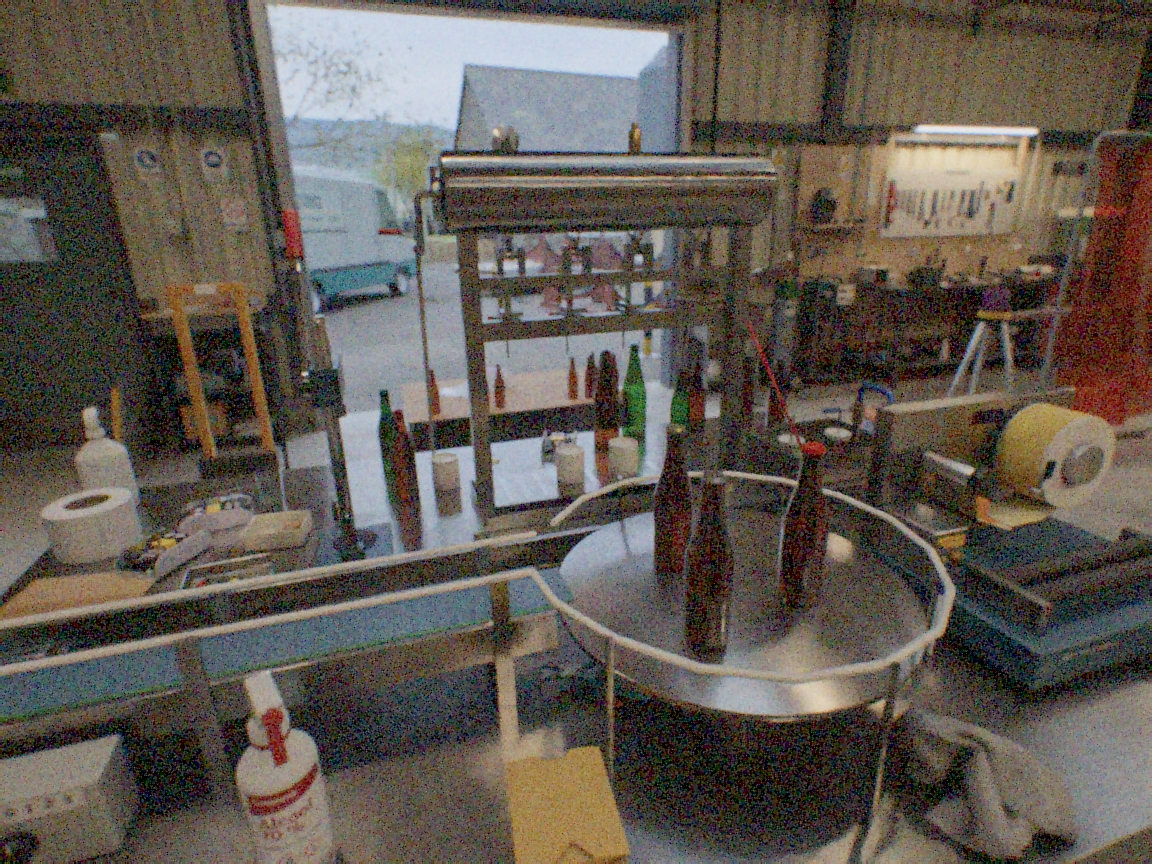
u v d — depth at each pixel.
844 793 0.716
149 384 4.075
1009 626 0.882
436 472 1.560
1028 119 6.282
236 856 0.661
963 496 1.021
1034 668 0.835
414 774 0.755
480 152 1.112
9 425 4.408
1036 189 6.562
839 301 5.454
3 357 4.283
